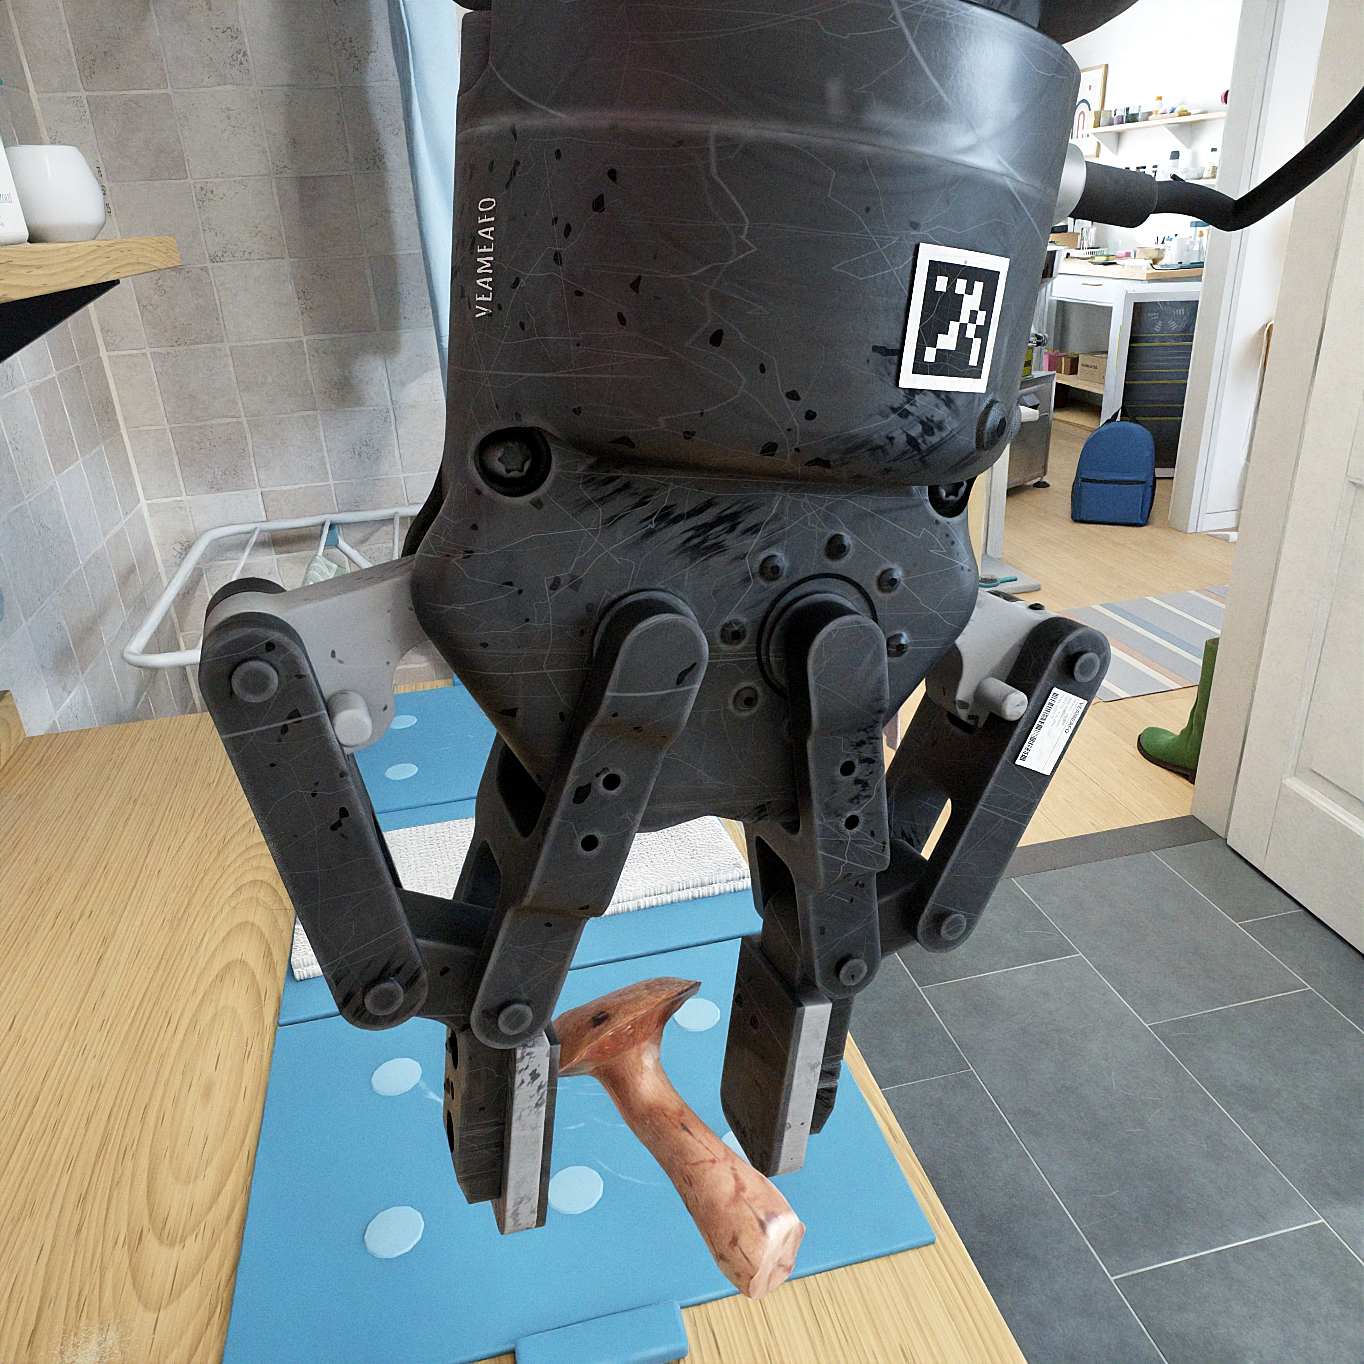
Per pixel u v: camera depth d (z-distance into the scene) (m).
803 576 0.146
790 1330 0.445
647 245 0.105
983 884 0.177
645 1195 0.504
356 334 1.535
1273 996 1.880
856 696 0.145
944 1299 0.454
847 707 0.145
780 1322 0.448
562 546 0.132
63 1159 0.548
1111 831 2.379
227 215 1.438
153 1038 0.626
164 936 0.717
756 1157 0.187
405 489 1.638
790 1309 0.453
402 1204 0.506
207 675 0.121
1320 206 1.846
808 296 0.106
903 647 0.154
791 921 0.178
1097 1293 1.395
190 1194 0.524
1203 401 4.115
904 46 0.100
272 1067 0.593
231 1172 0.535
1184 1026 1.823
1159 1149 1.596
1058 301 6.987
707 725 0.148
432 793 0.865
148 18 1.334
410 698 1.038
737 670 0.147
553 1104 0.161
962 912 0.177
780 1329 0.446
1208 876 2.208
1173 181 0.158
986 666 0.171
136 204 1.410
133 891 0.768
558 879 0.141
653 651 0.132
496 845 0.155
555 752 0.141
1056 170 0.120
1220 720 2.285
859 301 0.107
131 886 0.774
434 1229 0.493
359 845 0.134
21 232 0.733
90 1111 0.577
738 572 0.142
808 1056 0.177
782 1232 0.174
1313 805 2.022
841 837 0.156
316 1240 0.491
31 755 0.979
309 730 0.127
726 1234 0.173
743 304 0.106
